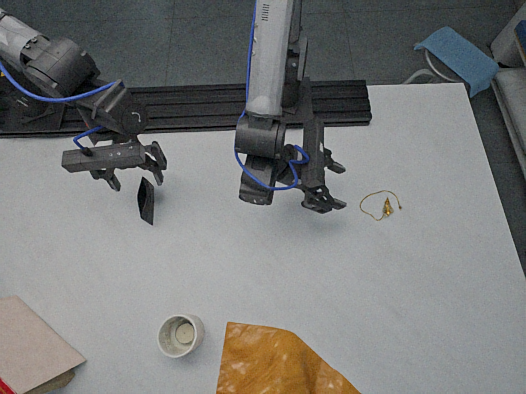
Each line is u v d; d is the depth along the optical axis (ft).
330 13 7.051
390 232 2.315
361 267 2.226
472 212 2.364
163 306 2.143
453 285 2.174
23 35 1.340
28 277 2.222
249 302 2.148
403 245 2.279
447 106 2.713
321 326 2.088
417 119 2.668
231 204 2.406
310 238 2.305
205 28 6.921
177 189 2.455
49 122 2.512
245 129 1.486
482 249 2.263
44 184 2.481
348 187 2.448
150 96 2.619
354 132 2.626
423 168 2.501
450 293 2.155
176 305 2.145
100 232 2.336
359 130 2.633
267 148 1.499
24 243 2.311
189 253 2.274
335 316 2.110
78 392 1.965
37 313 2.135
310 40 6.764
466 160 2.523
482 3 7.112
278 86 1.428
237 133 1.500
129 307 2.143
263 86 1.430
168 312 2.129
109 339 2.071
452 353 2.022
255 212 2.382
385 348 2.036
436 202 2.396
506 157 5.703
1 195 2.451
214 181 2.477
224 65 6.536
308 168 1.676
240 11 7.099
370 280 2.193
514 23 5.876
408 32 6.824
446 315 2.105
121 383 1.979
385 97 2.753
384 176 2.479
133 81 6.409
